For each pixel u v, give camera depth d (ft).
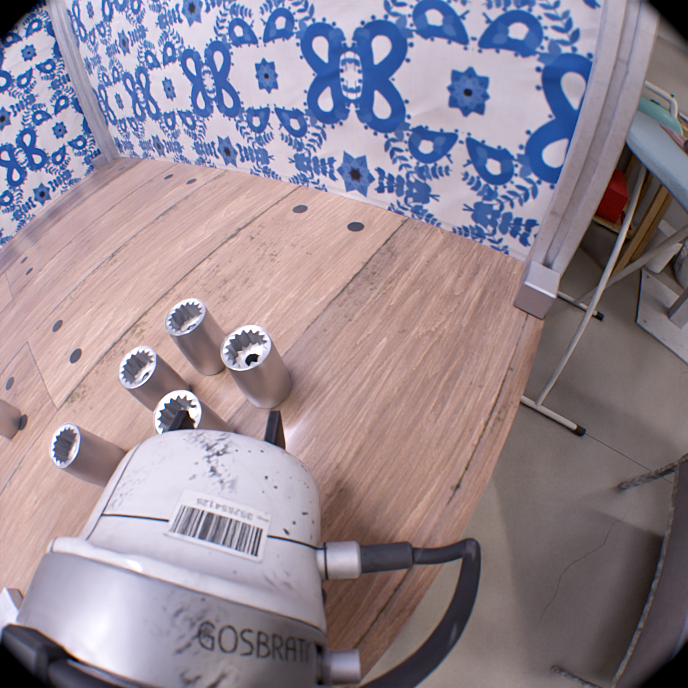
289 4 0.554
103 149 1.597
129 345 0.738
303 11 0.562
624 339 3.654
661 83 2.748
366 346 0.696
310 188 1.096
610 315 3.914
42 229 1.276
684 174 0.921
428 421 0.591
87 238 1.096
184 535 0.189
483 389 0.620
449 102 0.612
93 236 1.096
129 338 0.751
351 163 0.921
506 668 1.717
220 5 0.610
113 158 1.715
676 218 4.398
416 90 0.630
